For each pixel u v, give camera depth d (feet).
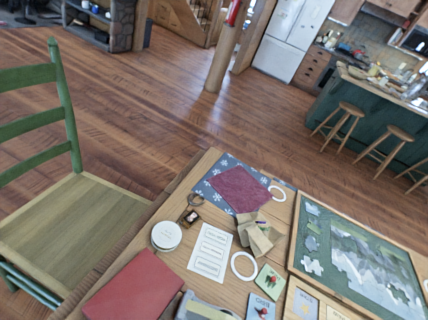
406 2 12.777
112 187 3.411
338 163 9.762
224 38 9.461
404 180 10.700
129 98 8.152
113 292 1.552
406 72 14.903
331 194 7.859
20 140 5.306
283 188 3.166
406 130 9.983
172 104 8.838
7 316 3.118
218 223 2.370
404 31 13.672
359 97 10.015
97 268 1.822
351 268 2.459
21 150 5.118
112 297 1.529
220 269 2.006
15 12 10.273
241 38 17.848
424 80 9.126
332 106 10.594
